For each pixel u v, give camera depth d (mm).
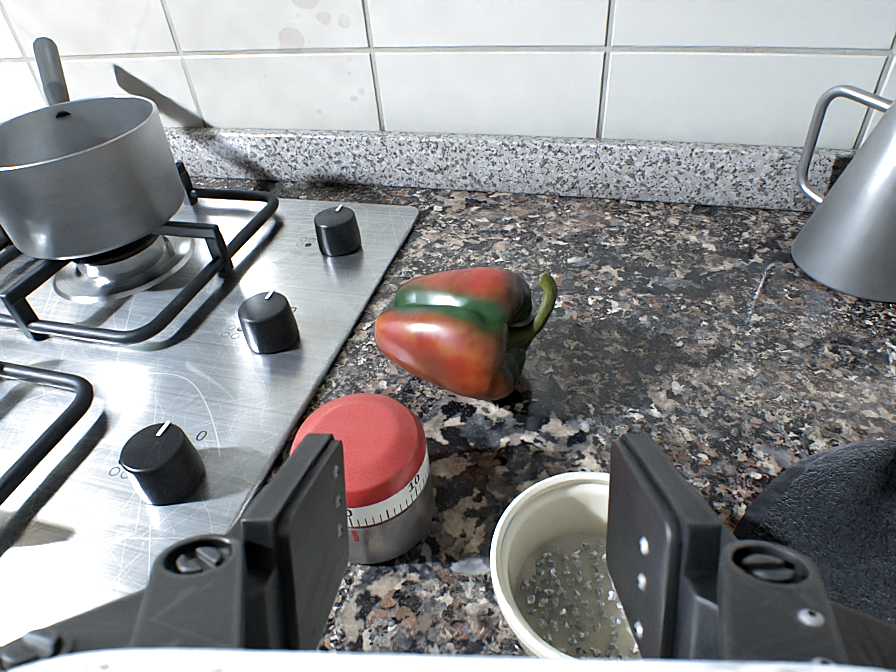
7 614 262
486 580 265
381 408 266
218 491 307
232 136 586
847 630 71
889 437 304
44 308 452
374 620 255
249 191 542
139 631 66
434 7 474
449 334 304
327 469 111
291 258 477
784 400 330
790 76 436
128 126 486
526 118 513
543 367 366
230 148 596
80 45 585
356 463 244
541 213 512
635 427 324
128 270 468
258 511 89
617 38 452
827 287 404
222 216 544
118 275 471
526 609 247
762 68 438
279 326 379
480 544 278
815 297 396
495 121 523
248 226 491
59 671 51
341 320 409
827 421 316
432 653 242
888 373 338
